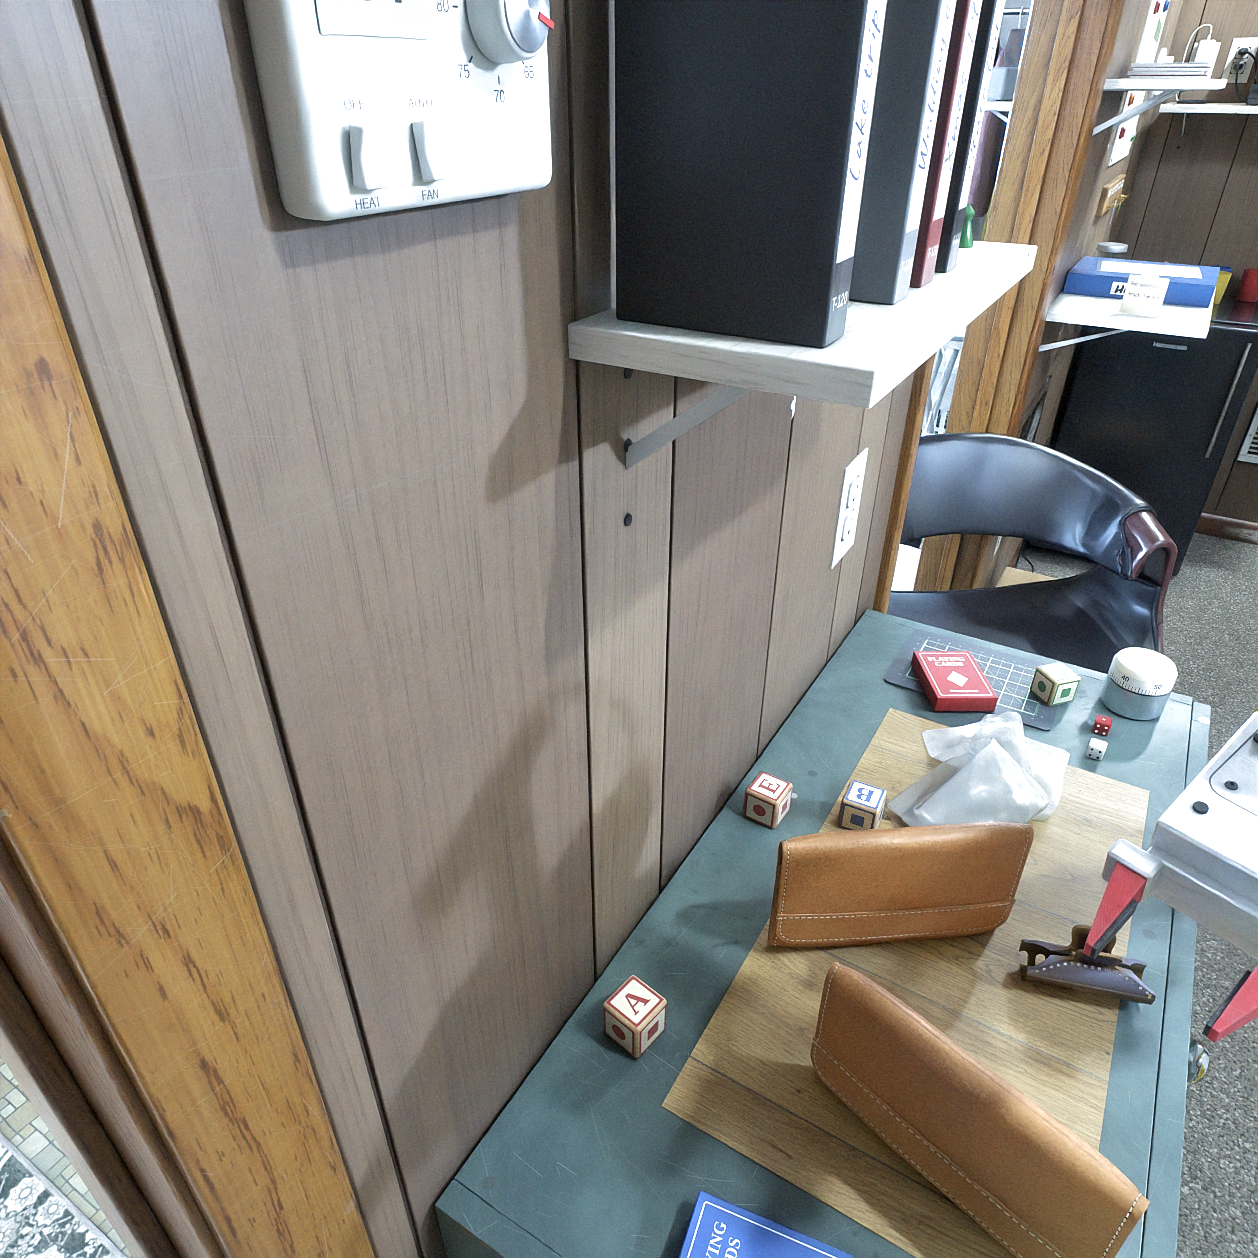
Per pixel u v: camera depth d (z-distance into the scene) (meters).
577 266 0.401
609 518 0.491
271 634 0.307
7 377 0.203
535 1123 0.578
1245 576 2.981
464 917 0.477
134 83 0.220
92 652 0.240
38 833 0.246
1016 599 1.834
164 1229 0.410
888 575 1.160
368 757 0.370
